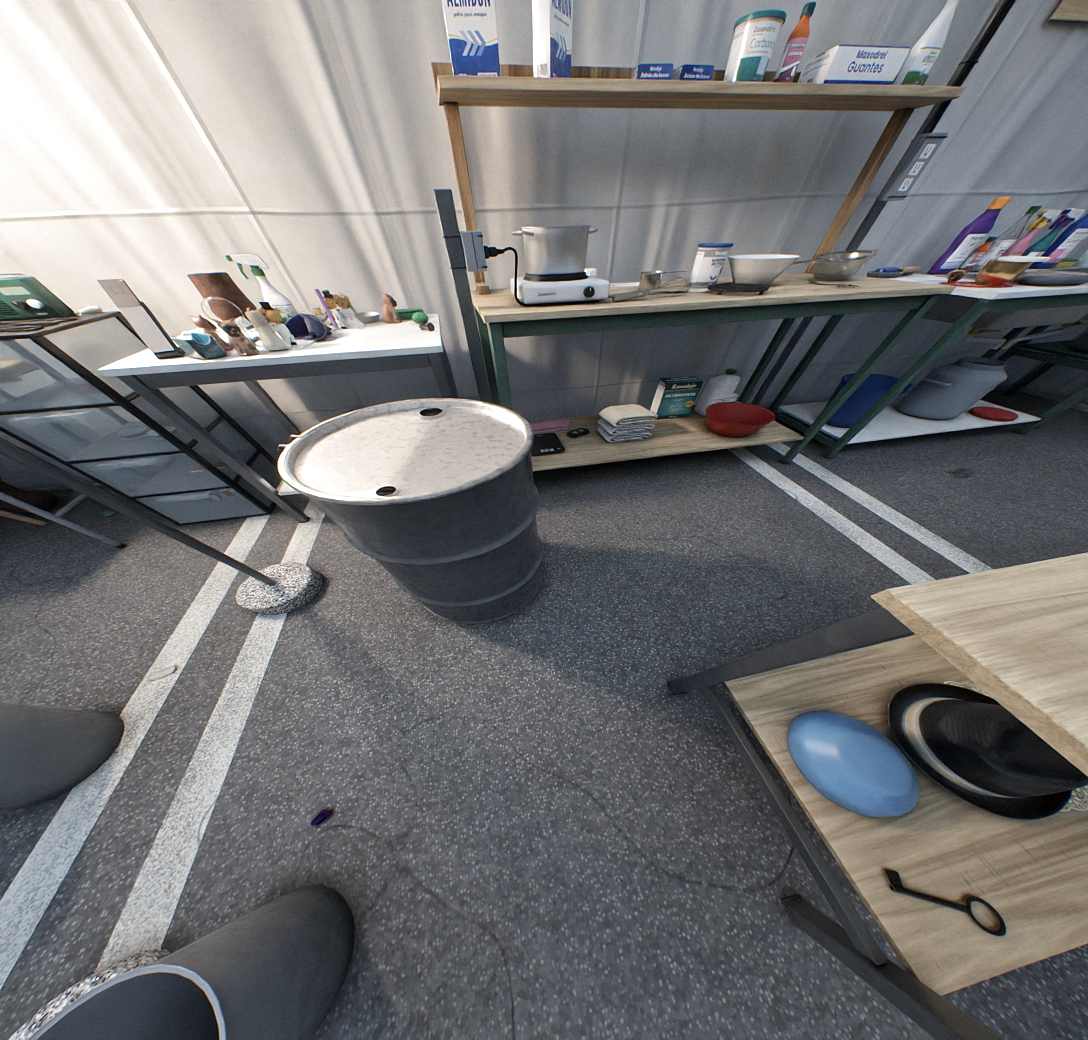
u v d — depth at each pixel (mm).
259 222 1010
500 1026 519
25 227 938
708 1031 511
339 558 1280
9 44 720
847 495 1495
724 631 1012
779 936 578
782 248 1330
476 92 775
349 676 936
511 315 855
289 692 907
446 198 709
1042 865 490
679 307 915
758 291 957
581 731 820
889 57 834
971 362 1699
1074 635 259
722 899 611
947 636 262
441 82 741
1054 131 1167
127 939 592
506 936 585
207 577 1224
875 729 599
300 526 1425
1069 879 479
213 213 979
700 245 1042
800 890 617
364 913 608
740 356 1732
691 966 556
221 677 943
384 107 876
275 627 1059
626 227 1184
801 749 583
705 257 1053
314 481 548
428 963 565
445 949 576
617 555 1256
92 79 769
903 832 520
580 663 948
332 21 763
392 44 801
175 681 937
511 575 856
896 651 737
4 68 742
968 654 251
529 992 541
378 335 1009
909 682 687
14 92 768
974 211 1340
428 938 585
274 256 1082
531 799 724
